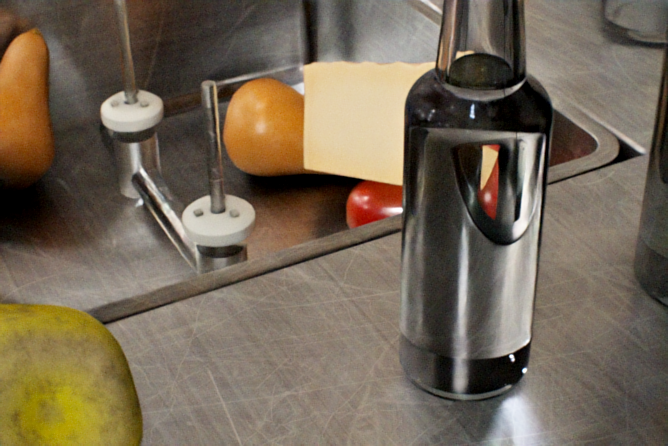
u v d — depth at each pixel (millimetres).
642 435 467
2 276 752
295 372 502
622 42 764
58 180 848
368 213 747
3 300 731
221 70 957
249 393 491
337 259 569
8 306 410
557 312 533
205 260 695
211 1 922
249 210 692
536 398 486
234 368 504
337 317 532
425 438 468
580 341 516
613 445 463
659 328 522
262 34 959
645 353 509
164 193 787
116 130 792
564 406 482
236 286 552
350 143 753
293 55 982
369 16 873
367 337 521
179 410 483
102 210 815
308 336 522
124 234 790
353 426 474
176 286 553
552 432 470
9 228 798
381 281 554
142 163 812
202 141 891
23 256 770
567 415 478
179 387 495
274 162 815
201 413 481
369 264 565
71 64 891
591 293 544
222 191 682
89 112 919
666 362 503
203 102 649
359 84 739
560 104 695
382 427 474
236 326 528
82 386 402
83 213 812
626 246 575
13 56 831
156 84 935
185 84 948
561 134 694
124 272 755
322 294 546
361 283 553
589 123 676
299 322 530
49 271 756
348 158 756
